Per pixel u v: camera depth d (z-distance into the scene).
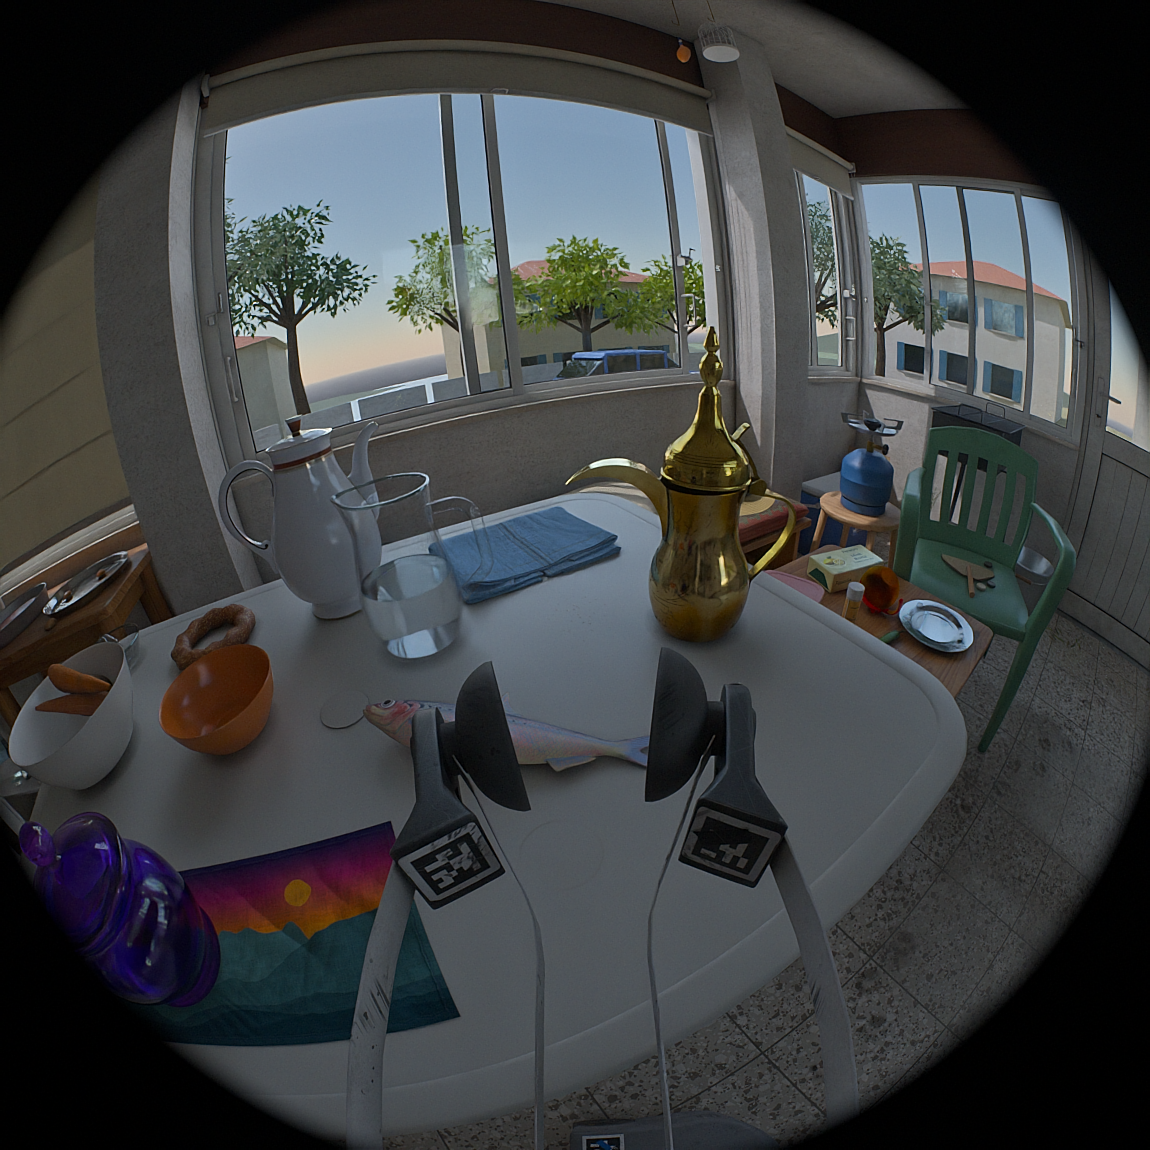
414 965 0.190
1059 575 0.618
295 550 0.464
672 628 0.440
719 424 0.365
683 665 0.106
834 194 1.557
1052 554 1.254
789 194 1.162
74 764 0.218
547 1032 0.154
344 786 0.316
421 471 1.287
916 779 0.254
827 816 0.253
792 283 1.336
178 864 0.221
